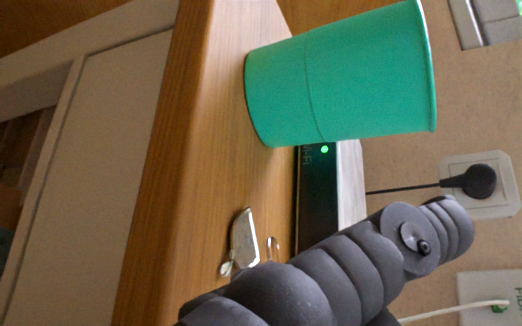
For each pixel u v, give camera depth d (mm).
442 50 515
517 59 462
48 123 862
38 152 827
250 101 202
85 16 596
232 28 200
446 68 500
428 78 165
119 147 205
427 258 75
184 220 135
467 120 458
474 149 439
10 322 186
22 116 903
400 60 168
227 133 178
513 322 332
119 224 179
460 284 366
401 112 179
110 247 175
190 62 168
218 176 164
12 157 847
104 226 183
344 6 554
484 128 444
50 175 225
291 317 55
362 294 64
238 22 210
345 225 242
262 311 55
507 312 337
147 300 122
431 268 74
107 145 210
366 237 72
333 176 255
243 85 204
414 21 167
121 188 190
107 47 268
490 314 343
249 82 202
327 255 67
